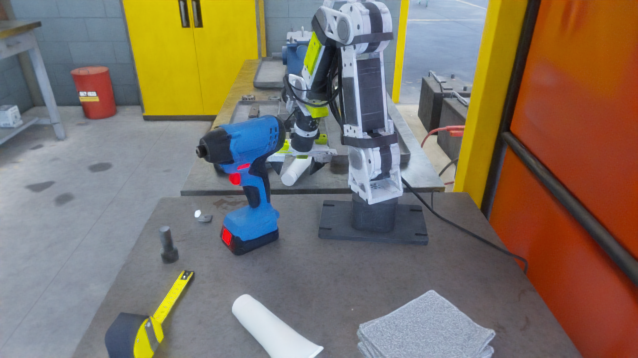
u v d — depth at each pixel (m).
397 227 0.820
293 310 0.643
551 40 0.717
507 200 0.935
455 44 6.904
